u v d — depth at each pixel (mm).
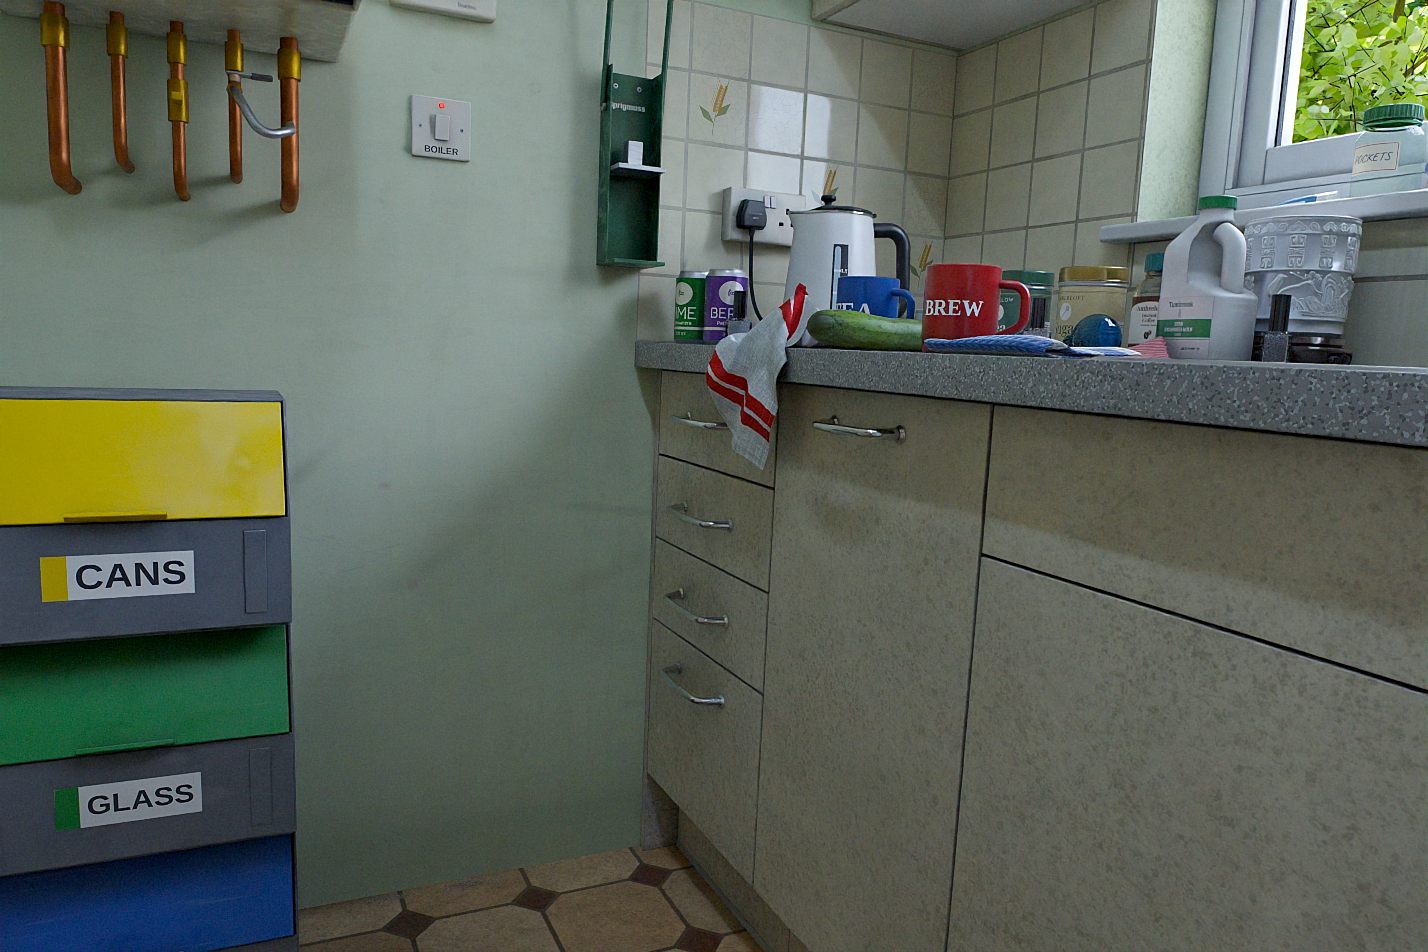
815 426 1093
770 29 1627
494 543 1554
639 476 1644
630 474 1636
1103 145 1492
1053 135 1583
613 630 1665
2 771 1062
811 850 1202
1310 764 627
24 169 1222
